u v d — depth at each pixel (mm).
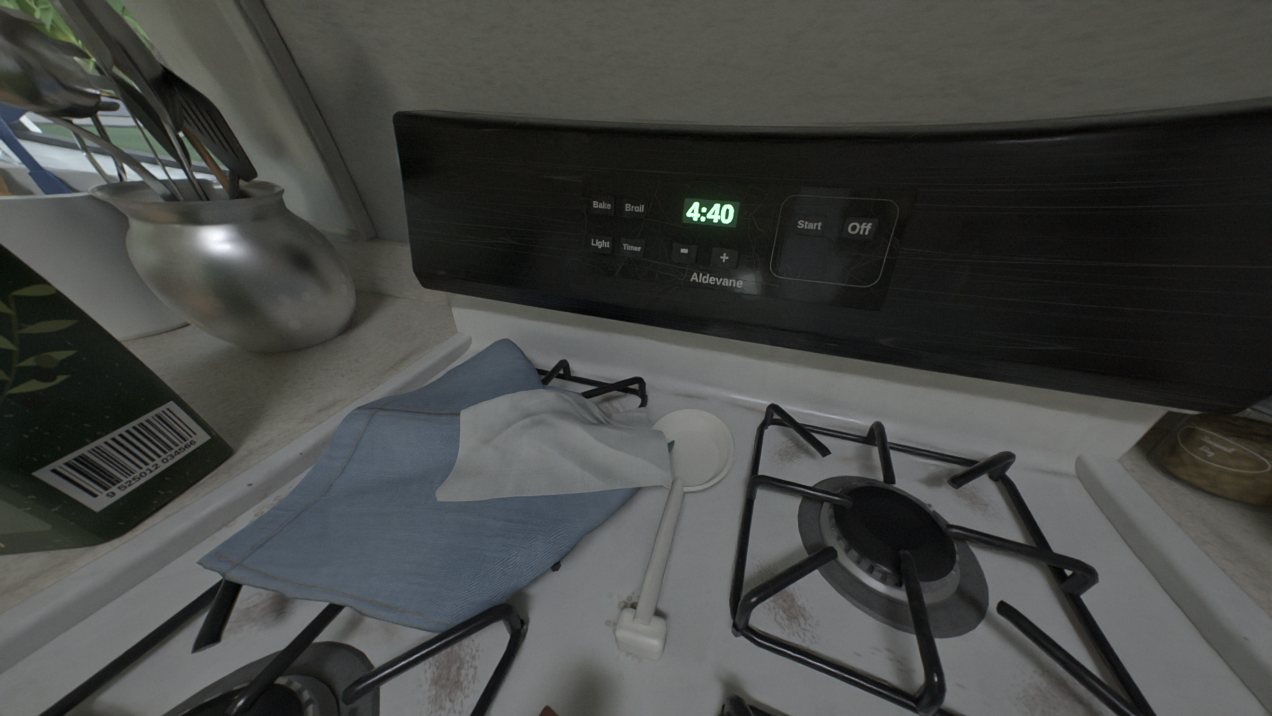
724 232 382
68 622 314
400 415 384
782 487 346
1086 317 328
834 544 337
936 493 391
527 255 450
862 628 297
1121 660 295
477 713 250
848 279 363
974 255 334
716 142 364
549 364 555
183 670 289
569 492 331
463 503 323
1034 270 327
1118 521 368
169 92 381
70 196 508
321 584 282
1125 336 325
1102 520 376
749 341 415
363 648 289
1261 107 288
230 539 308
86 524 336
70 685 291
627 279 424
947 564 311
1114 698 244
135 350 560
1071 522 373
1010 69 350
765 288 385
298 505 335
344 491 347
